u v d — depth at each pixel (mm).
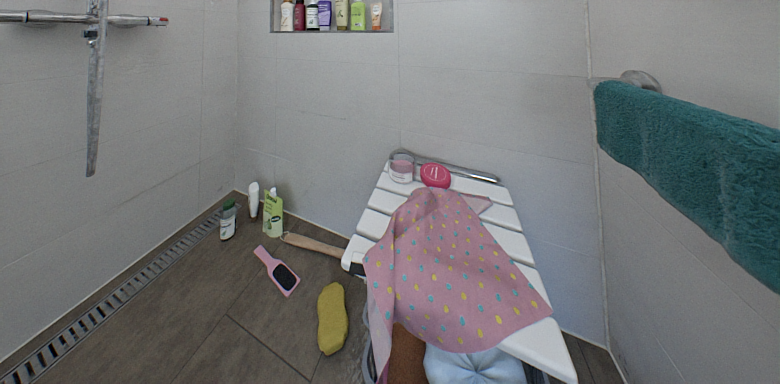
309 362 455
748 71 235
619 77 414
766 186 162
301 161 823
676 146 223
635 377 399
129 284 618
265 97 915
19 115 492
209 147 876
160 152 728
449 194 490
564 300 499
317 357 462
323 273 623
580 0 511
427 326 290
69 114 557
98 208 598
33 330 501
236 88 987
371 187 704
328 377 435
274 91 896
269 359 460
